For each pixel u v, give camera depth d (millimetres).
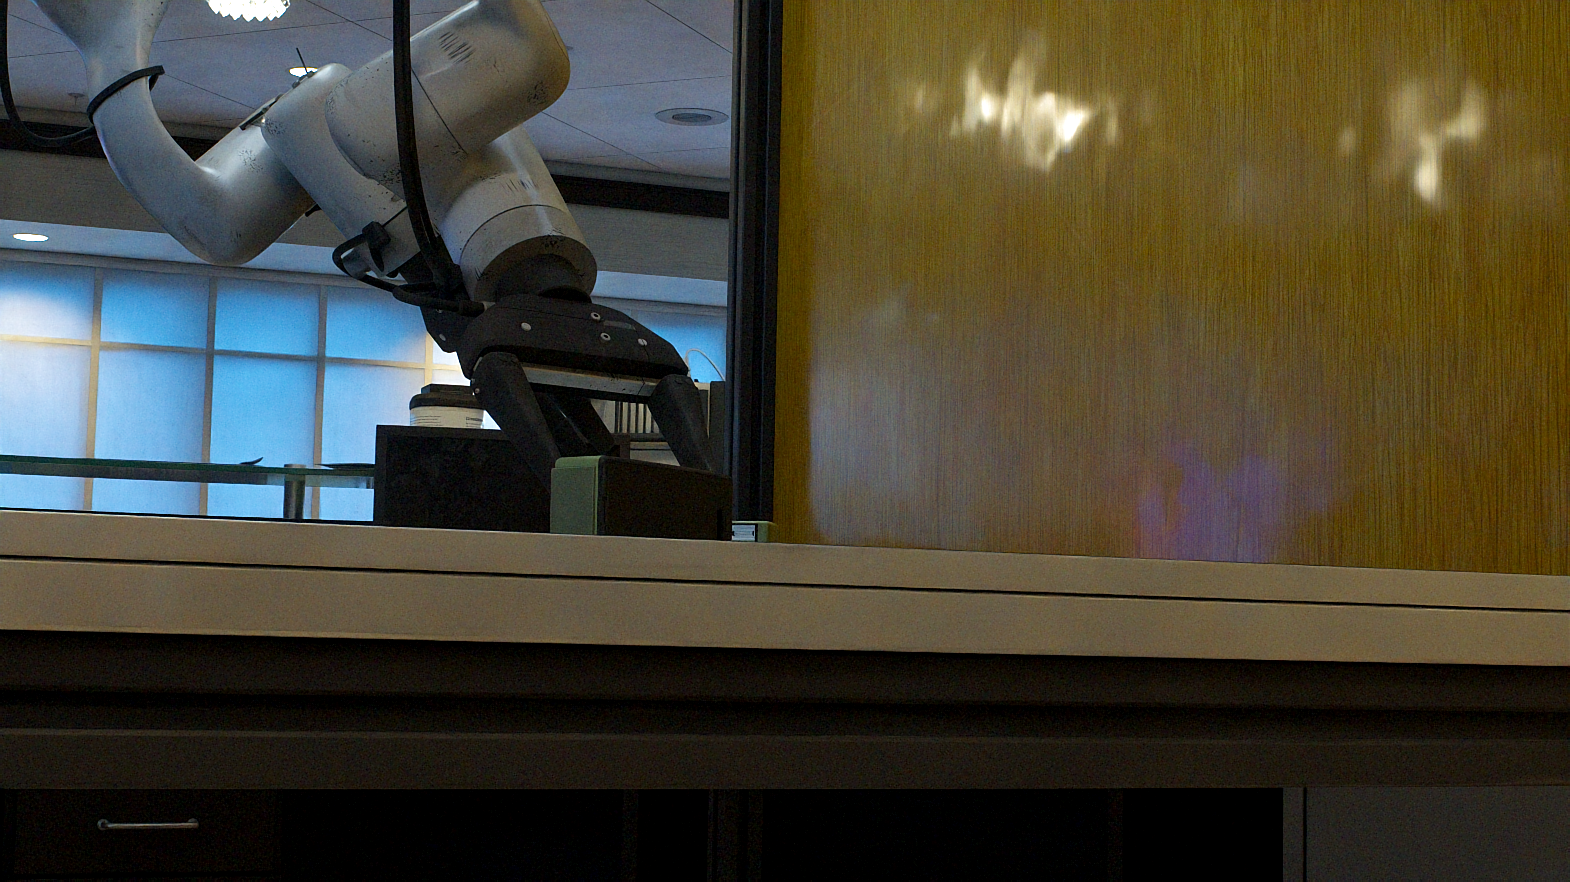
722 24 9586
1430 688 809
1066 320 1839
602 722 702
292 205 1594
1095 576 748
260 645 655
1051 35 1886
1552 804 1721
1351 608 787
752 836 2312
